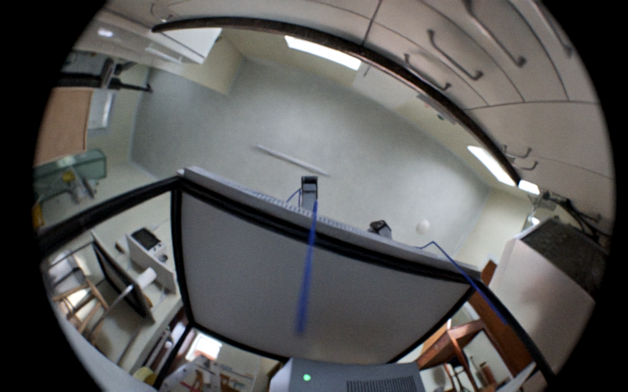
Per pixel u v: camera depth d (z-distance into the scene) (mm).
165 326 889
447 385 979
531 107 180
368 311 595
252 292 568
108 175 1654
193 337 2926
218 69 1659
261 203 448
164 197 2325
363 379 298
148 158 2514
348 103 2329
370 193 2727
